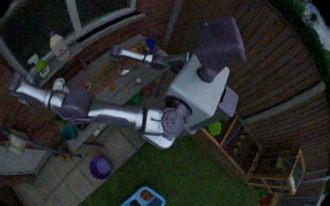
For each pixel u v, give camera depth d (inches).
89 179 52.36
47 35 42.12
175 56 27.50
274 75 33.25
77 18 21.50
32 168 38.40
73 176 50.17
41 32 35.69
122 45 42.52
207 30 11.25
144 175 59.90
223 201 61.09
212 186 63.86
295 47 17.76
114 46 27.56
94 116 13.21
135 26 40.96
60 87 24.05
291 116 34.07
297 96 26.34
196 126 29.43
